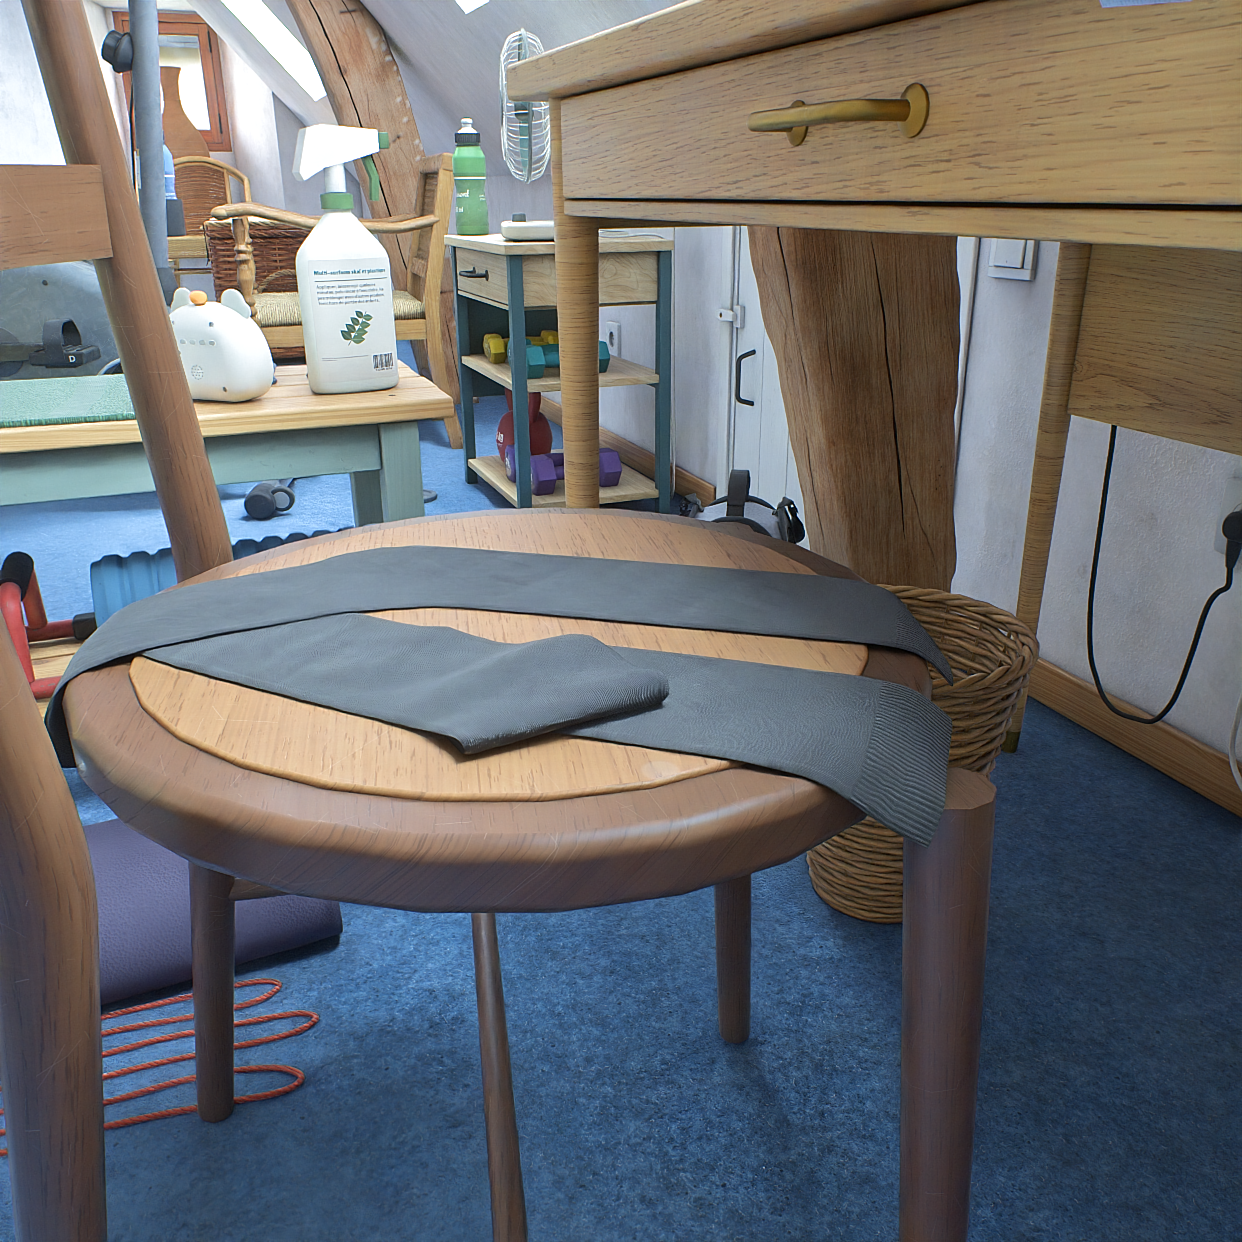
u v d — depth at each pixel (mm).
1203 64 346
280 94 5462
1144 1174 777
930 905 419
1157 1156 791
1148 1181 771
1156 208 401
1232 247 351
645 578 575
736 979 865
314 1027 921
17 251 515
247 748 412
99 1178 414
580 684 433
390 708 434
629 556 616
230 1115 834
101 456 1067
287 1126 823
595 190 839
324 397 1160
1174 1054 883
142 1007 939
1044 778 1296
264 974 984
